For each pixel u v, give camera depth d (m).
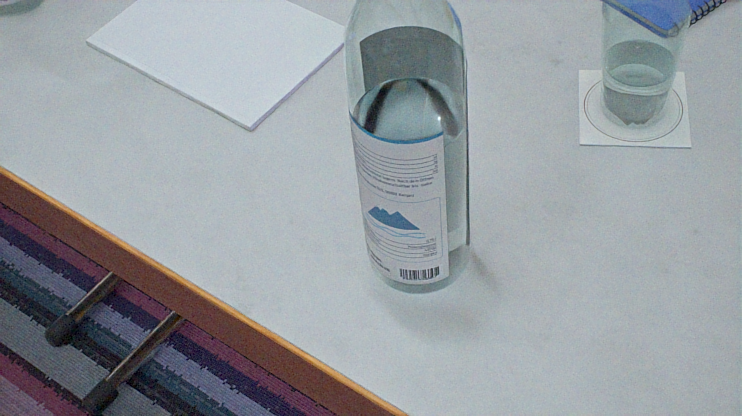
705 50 0.974
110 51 1.028
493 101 0.953
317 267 0.851
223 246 0.872
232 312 0.830
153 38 1.036
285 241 0.870
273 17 1.042
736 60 0.962
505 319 0.805
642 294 0.810
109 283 1.759
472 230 0.862
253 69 0.997
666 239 0.841
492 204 0.878
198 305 0.863
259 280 0.847
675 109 0.927
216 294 0.842
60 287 1.801
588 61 0.976
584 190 0.880
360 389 0.777
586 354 0.781
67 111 0.989
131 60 1.018
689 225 0.848
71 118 0.983
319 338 0.808
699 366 0.767
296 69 0.992
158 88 0.999
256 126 0.956
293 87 0.977
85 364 1.699
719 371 0.763
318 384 0.824
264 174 0.919
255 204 0.898
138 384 1.667
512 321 0.804
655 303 0.804
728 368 0.764
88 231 0.909
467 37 1.010
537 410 0.755
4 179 0.955
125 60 1.018
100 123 0.975
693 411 0.745
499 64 0.983
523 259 0.840
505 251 0.846
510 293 0.820
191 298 0.862
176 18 1.053
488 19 1.024
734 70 0.954
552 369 0.775
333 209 0.888
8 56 1.045
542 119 0.935
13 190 0.960
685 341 0.781
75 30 1.063
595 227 0.854
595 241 0.845
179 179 0.923
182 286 0.857
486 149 0.917
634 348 0.781
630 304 0.805
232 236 0.878
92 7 1.084
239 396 1.639
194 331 1.723
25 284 1.811
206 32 1.036
